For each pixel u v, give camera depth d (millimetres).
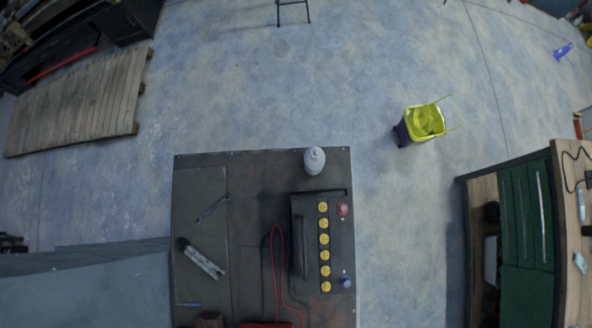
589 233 494
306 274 521
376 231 1423
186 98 1635
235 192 789
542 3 1658
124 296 520
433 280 1347
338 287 550
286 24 1718
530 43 1671
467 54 1638
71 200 1534
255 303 719
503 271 926
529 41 1676
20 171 1630
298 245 572
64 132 1559
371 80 1605
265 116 1581
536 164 735
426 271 1361
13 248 1267
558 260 590
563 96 1553
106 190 1535
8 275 203
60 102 1628
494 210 1179
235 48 1695
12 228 1510
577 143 609
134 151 1581
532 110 1532
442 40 1664
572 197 572
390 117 1551
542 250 680
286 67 1644
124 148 1590
